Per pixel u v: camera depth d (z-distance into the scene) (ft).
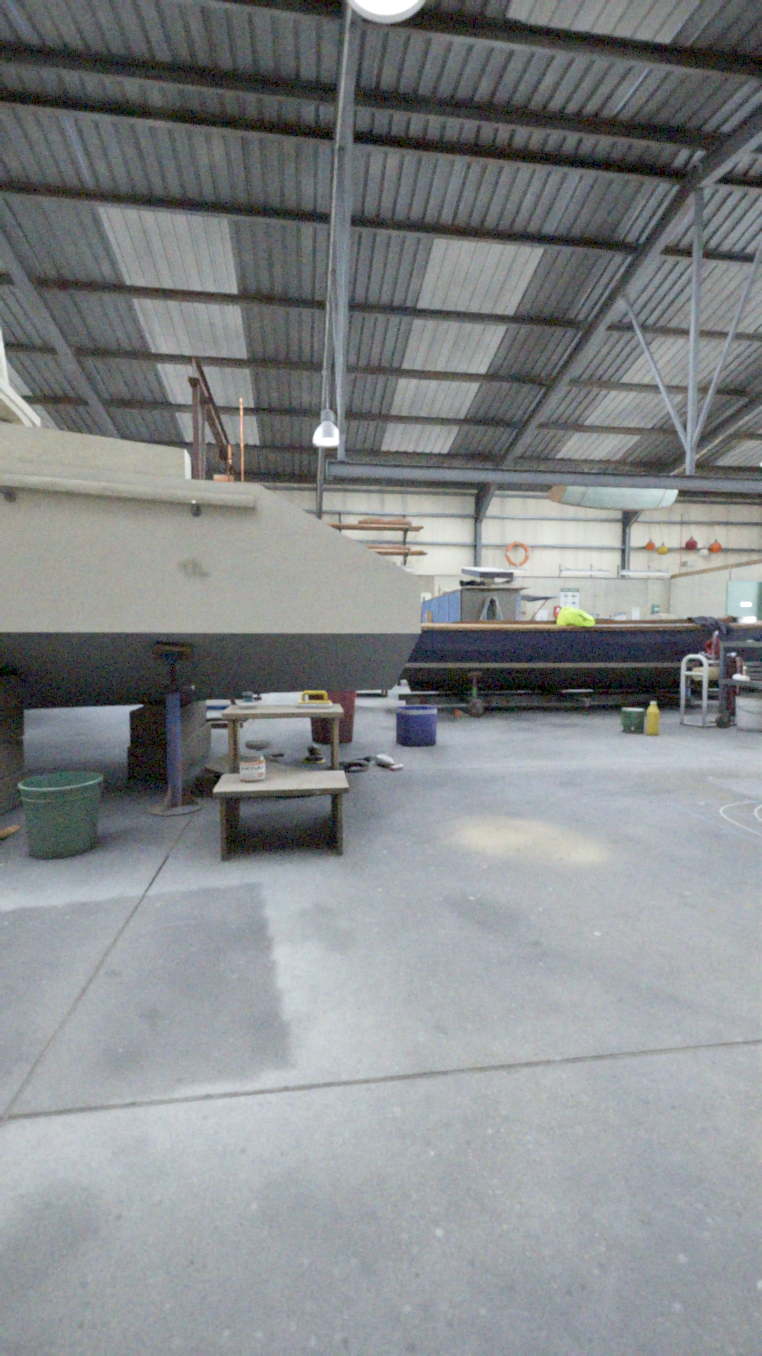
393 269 25.997
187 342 30.247
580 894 5.657
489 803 8.837
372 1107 3.073
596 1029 3.691
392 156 21.092
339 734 13.982
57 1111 3.059
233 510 7.808
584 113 19.503
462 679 19.548
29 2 15.929
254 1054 3.467
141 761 10.274
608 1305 2.164
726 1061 3.414
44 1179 2.668
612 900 5.527
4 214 22.970
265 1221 2.473
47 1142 2.864
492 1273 2.272
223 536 7.824
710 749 13.286
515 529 48.794
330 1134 2.906
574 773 10.855
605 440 40.958
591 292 27.639
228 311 28.214
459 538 48.244
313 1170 2.709
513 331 30.041
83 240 24.188
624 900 5.528
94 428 37.882
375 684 10.777
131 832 7.498
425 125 20.172
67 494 7.340
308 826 7.736
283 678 10.090
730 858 6.603
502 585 26.590
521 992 4.078
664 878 6.043
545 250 25.308
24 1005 3.938
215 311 28.190
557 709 21.135
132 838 7.269
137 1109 3.063
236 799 7.542
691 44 16.793
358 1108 3.067
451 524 48.100
